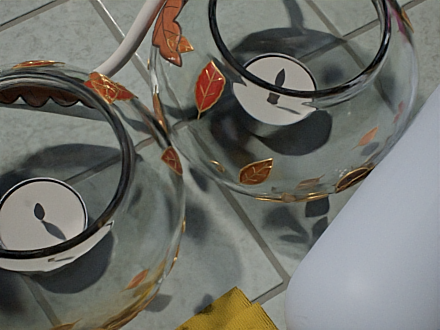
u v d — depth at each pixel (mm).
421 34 466
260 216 416
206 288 399
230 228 412
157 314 392
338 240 351
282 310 397
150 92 440
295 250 410
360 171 382
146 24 397
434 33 467
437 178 353
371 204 356
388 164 372
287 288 364
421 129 376
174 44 375
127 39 401
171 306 394
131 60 448
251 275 403
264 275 404
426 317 330
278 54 431
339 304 333
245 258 406
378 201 356
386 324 327
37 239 383
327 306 335
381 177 367
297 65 431
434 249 339
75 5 459
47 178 393
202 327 387
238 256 407
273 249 409
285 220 416
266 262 406
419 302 331
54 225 386
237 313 390
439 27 469
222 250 407
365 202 360
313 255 355
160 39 384
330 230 362
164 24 385
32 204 389
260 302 399
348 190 425
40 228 385
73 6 458
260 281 402
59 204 390
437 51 463
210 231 411
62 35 450
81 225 387
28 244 381
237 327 386
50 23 453
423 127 377
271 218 416
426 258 337
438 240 340
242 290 400
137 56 449
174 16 381
